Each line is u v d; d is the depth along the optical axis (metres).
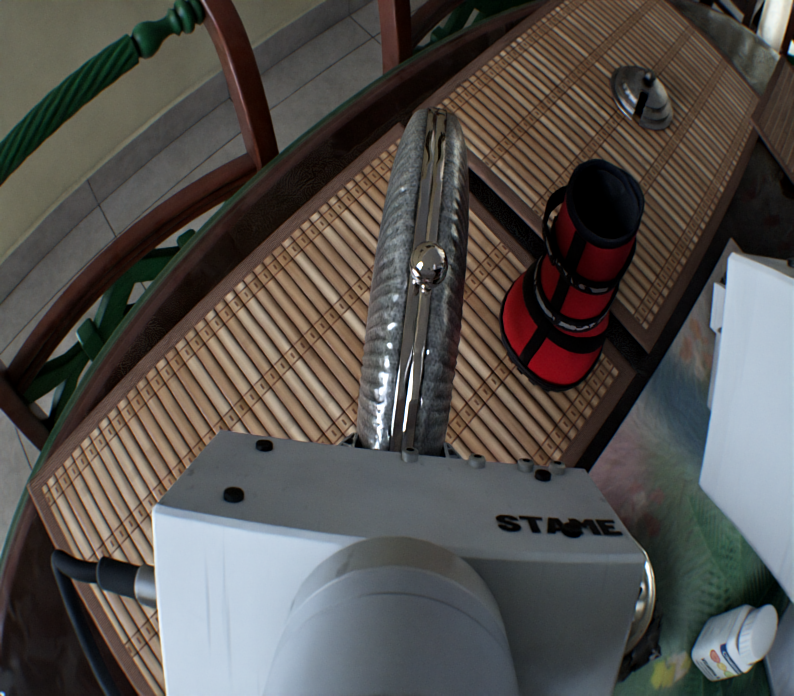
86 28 1.085
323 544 0.150
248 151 0.661
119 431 0.449
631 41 0.648
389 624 0.112
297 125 1.550
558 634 0.151
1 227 1.203
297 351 0.481
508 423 0.466
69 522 0.419
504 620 0.151
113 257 0.612
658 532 0.432
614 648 0.152
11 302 1.330
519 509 0.175
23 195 1.213
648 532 0.432
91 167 1.351
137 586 0.162
